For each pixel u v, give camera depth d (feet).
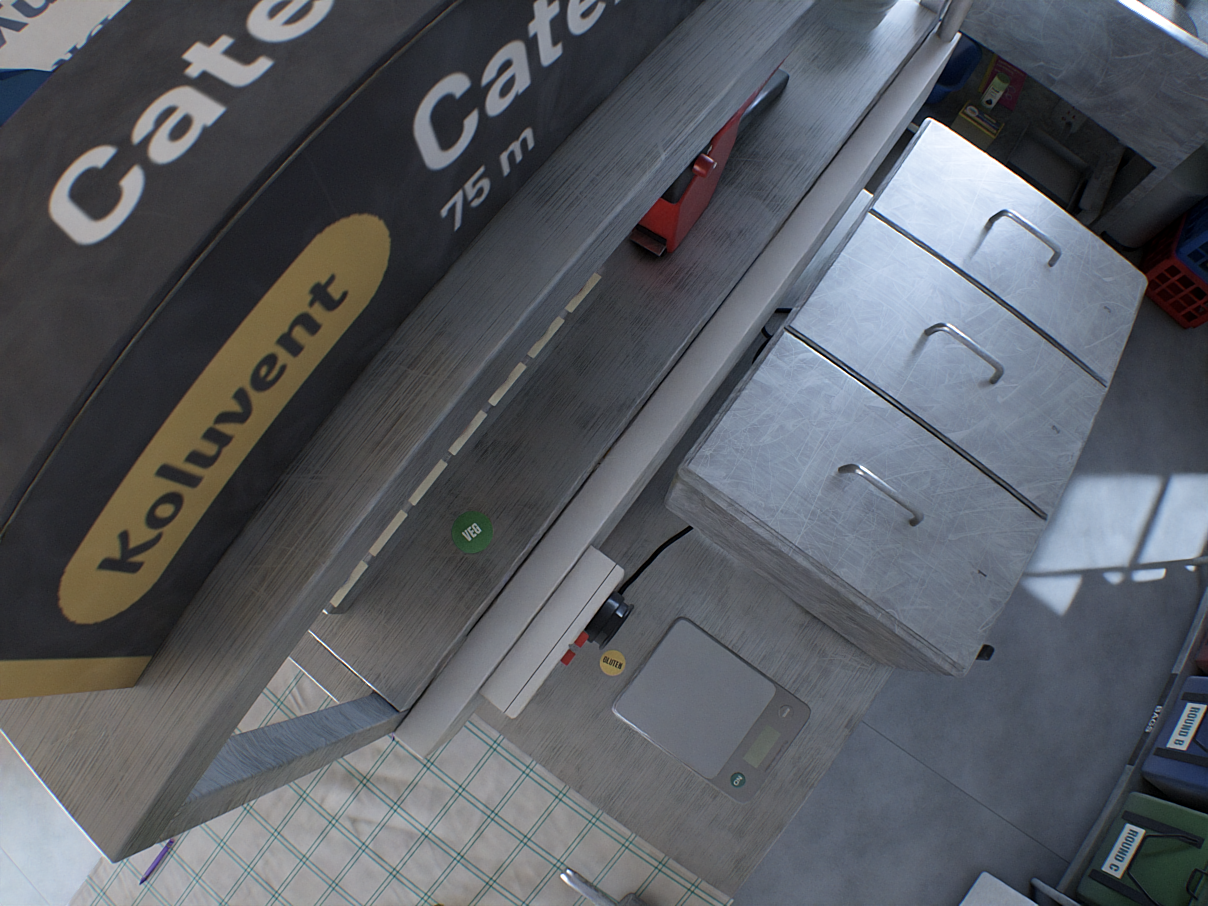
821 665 2.651
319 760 1.114
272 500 0.670
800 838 5.140
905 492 2.096
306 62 0.441
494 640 1.634
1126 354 6.125
